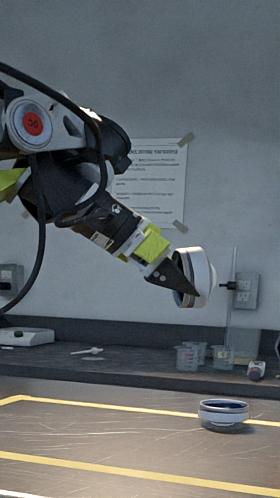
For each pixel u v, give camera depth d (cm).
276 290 176.5
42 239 58.5
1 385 120.0
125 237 60.5
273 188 166.7
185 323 187.1
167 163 171.0
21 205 186.4
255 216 170.5
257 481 67.5
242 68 158.0
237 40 156.0
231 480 67.5
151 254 56.6
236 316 182.3
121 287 188.0
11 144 51.2
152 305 187.6
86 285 190.6
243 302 175.9
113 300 190.2
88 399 109.7
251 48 155.9
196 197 172.7
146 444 80.9
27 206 61.9
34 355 157.4
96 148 53.9
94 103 170.3
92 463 71.5
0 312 60.1
